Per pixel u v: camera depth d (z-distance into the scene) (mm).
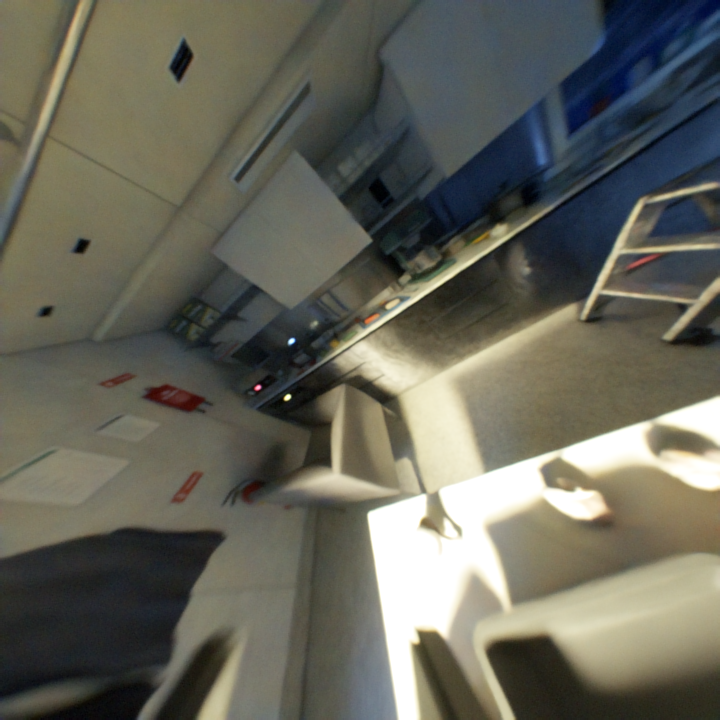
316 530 1198
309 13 588
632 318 1008
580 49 832
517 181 1080
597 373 916
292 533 1098
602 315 1123
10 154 441
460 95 876
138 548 701
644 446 236
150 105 525
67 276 763
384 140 984
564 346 1121
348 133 1113
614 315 1079
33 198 523
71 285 805
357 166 1031
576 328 1161
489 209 1227
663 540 185
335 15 605
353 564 932
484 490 298
